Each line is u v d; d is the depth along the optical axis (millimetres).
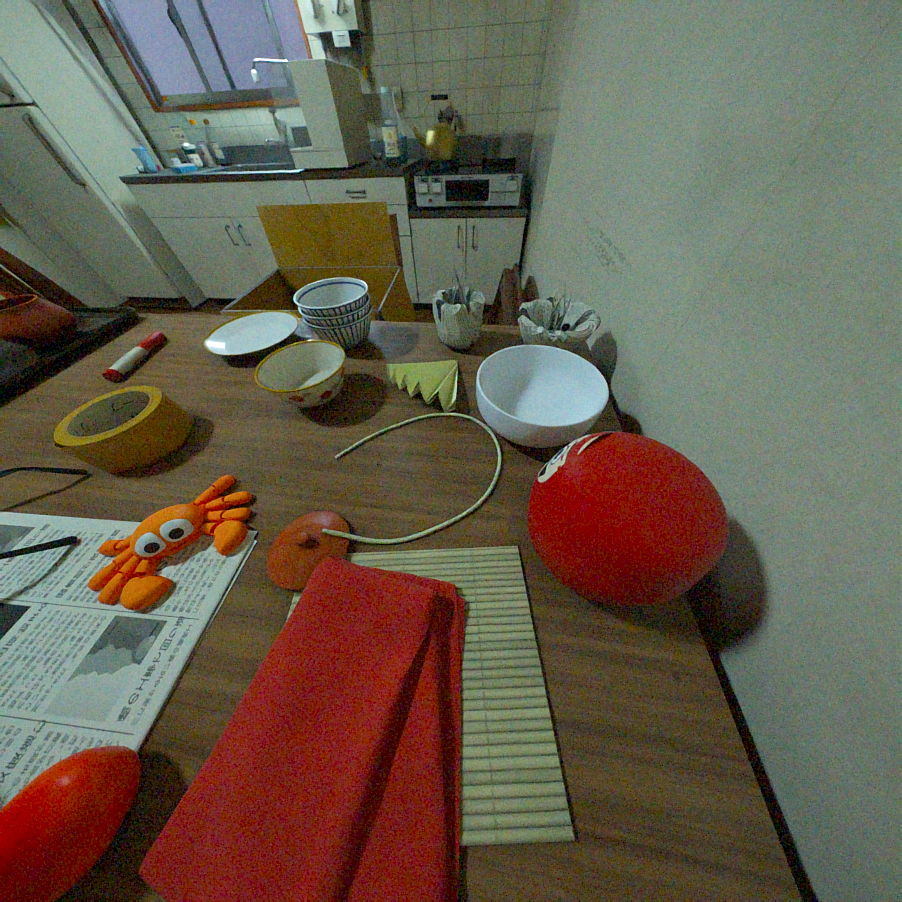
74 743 179
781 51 207
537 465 312
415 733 166
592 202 583
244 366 461
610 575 160
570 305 440
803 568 169
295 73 1239
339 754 159
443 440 341
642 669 195
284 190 1611
